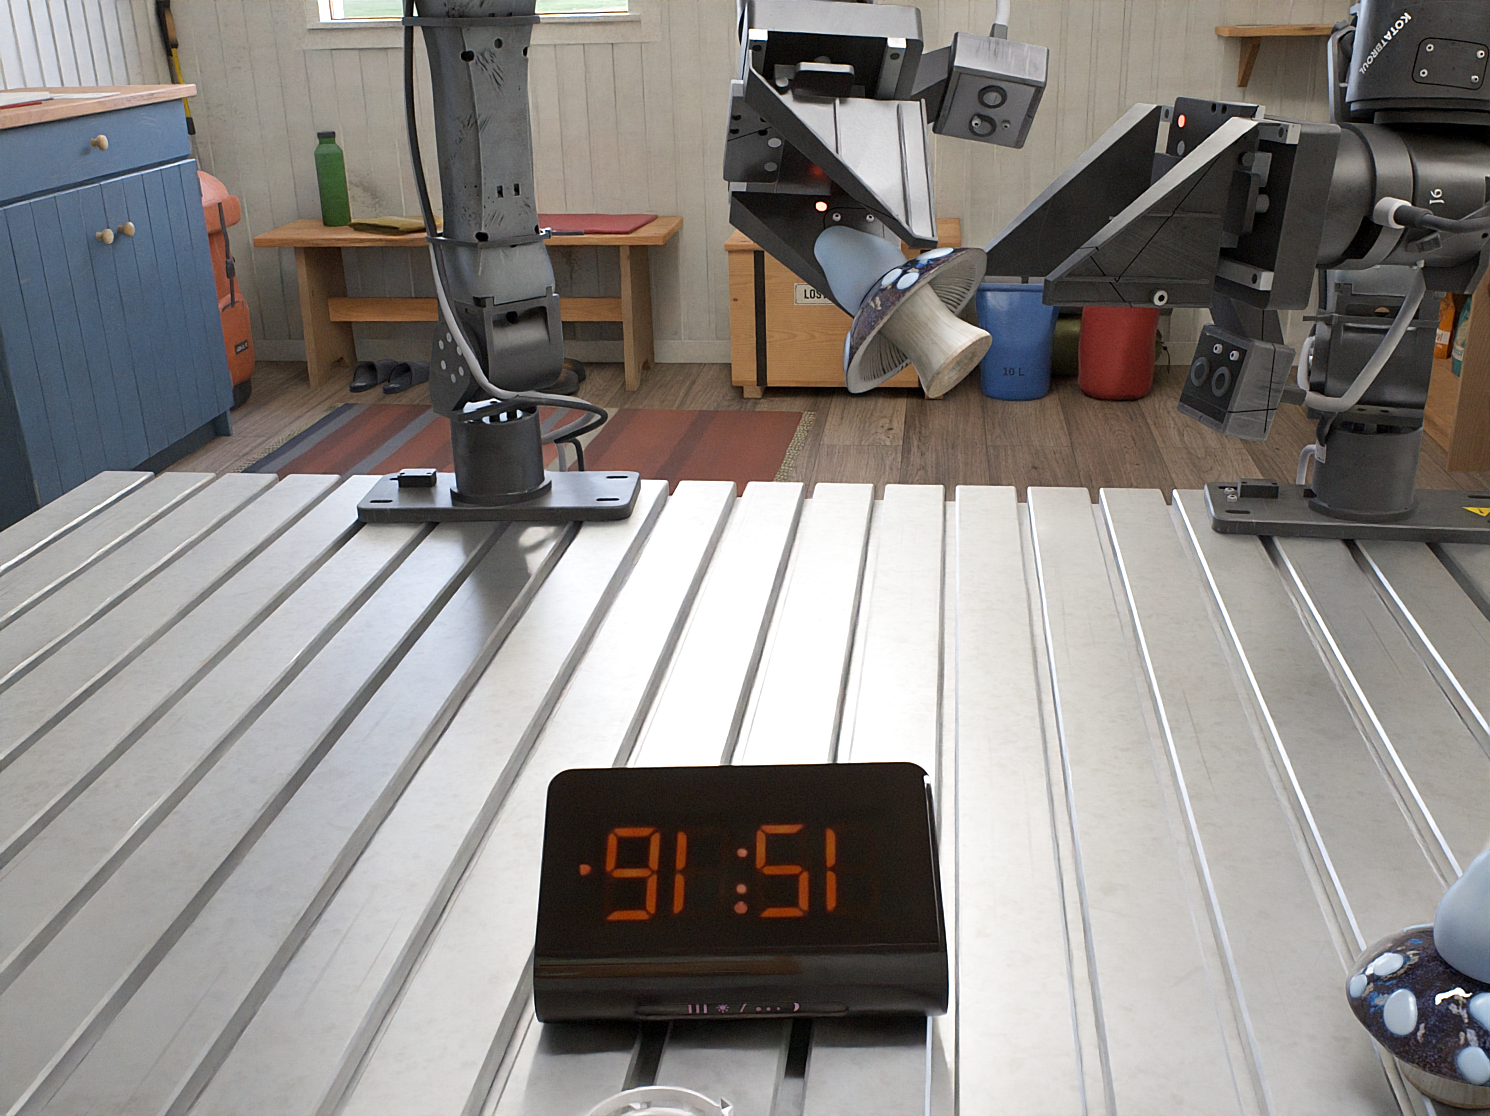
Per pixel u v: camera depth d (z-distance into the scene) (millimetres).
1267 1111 476
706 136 4370
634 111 4362
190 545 987
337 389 4424
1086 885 590
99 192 3312
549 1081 493
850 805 534
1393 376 879
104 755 714
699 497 1039
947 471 3554
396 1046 511
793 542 986
